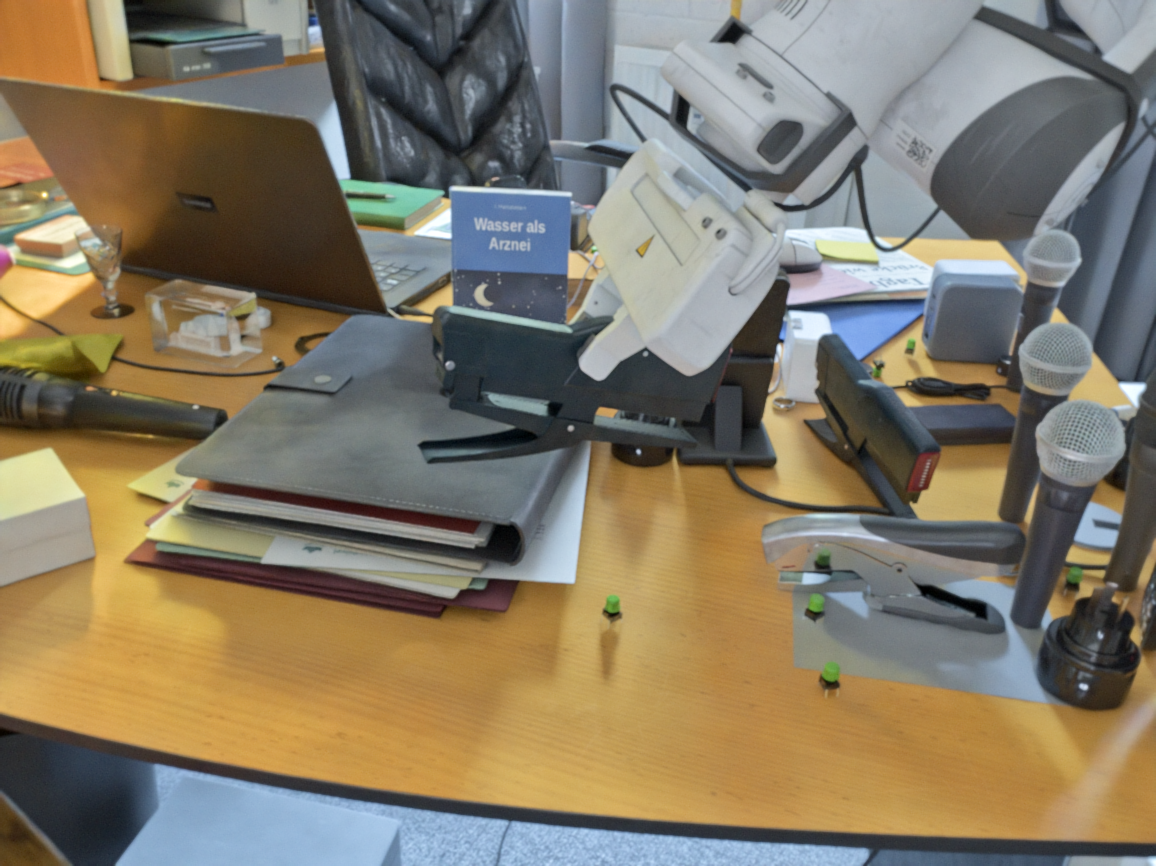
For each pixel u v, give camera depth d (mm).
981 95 549
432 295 1214
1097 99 538
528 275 1028
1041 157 536
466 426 773
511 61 2180
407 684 623
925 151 574
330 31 1913
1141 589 746
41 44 1620
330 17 1904
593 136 3513
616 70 3326
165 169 1055
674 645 667
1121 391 1057
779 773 573
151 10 1896
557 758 576
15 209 1310
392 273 1228
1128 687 625
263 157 989
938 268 1182
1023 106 538
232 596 691
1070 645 627
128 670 623
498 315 577
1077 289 2940
